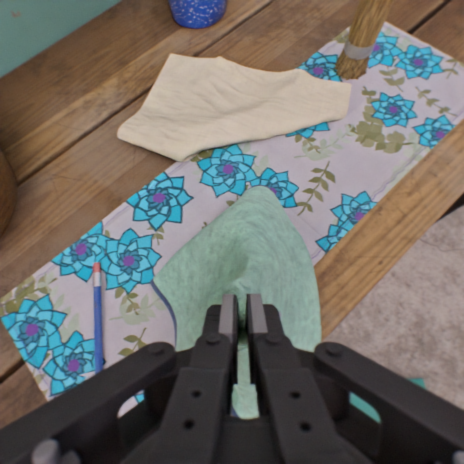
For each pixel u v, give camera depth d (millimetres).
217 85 354
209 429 63
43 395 258
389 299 997
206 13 381
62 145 351
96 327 267
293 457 55
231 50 383
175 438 61
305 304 222
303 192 305
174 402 71
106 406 79
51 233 312
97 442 78
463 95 331
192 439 61
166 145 314
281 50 377
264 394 82
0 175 292
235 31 395
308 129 331
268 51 378
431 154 309
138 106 363
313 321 232
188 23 394
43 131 361
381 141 318
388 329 965
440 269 1018
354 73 340
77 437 74
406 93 338
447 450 65
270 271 176
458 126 318
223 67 364
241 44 386
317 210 297
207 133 310
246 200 233
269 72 364
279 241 219
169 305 269
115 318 275
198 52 391
